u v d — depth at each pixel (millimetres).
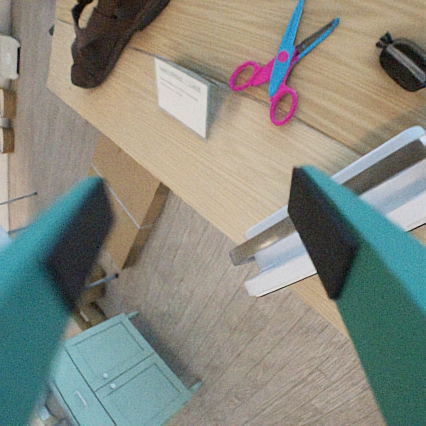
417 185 134
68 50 512
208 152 340
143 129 406
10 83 2849
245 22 270
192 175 364
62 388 1200
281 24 248
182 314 1583
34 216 2995
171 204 1446
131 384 1393
